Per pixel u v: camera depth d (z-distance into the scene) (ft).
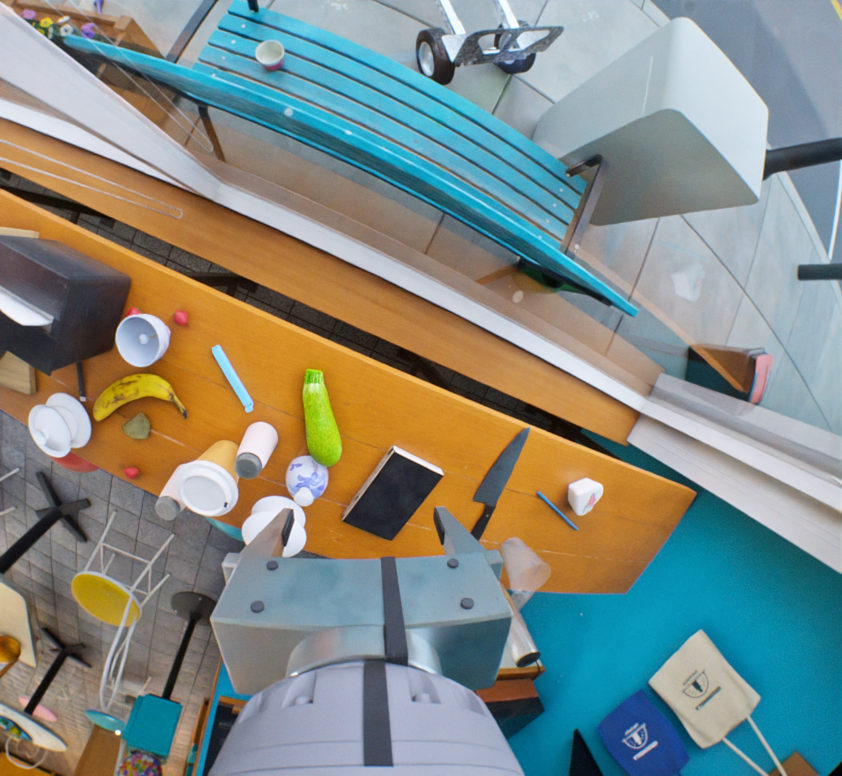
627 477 2.277
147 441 1.667
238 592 0.395
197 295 1.578
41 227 1.347
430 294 2.863
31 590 4.726
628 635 2.873
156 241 4.131
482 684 0.381
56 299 1.027
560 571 2.376
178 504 1.448
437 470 1.913
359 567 0.476
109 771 4.639
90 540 4.758
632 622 2.933
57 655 5.165
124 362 1.570
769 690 1.267
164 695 3.394
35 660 2.482
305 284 2.775
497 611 0.377
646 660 2.492
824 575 1.415
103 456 1.637
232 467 1.533
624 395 3.424
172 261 4.229
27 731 2.814
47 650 5.094
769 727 1.048
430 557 0.503
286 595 0.403
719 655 1.808
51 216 1.387
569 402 3.402
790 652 1.319
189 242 2.554
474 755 0.168
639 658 2.577
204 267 4.317
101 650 5.298
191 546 5.068
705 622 2.200
